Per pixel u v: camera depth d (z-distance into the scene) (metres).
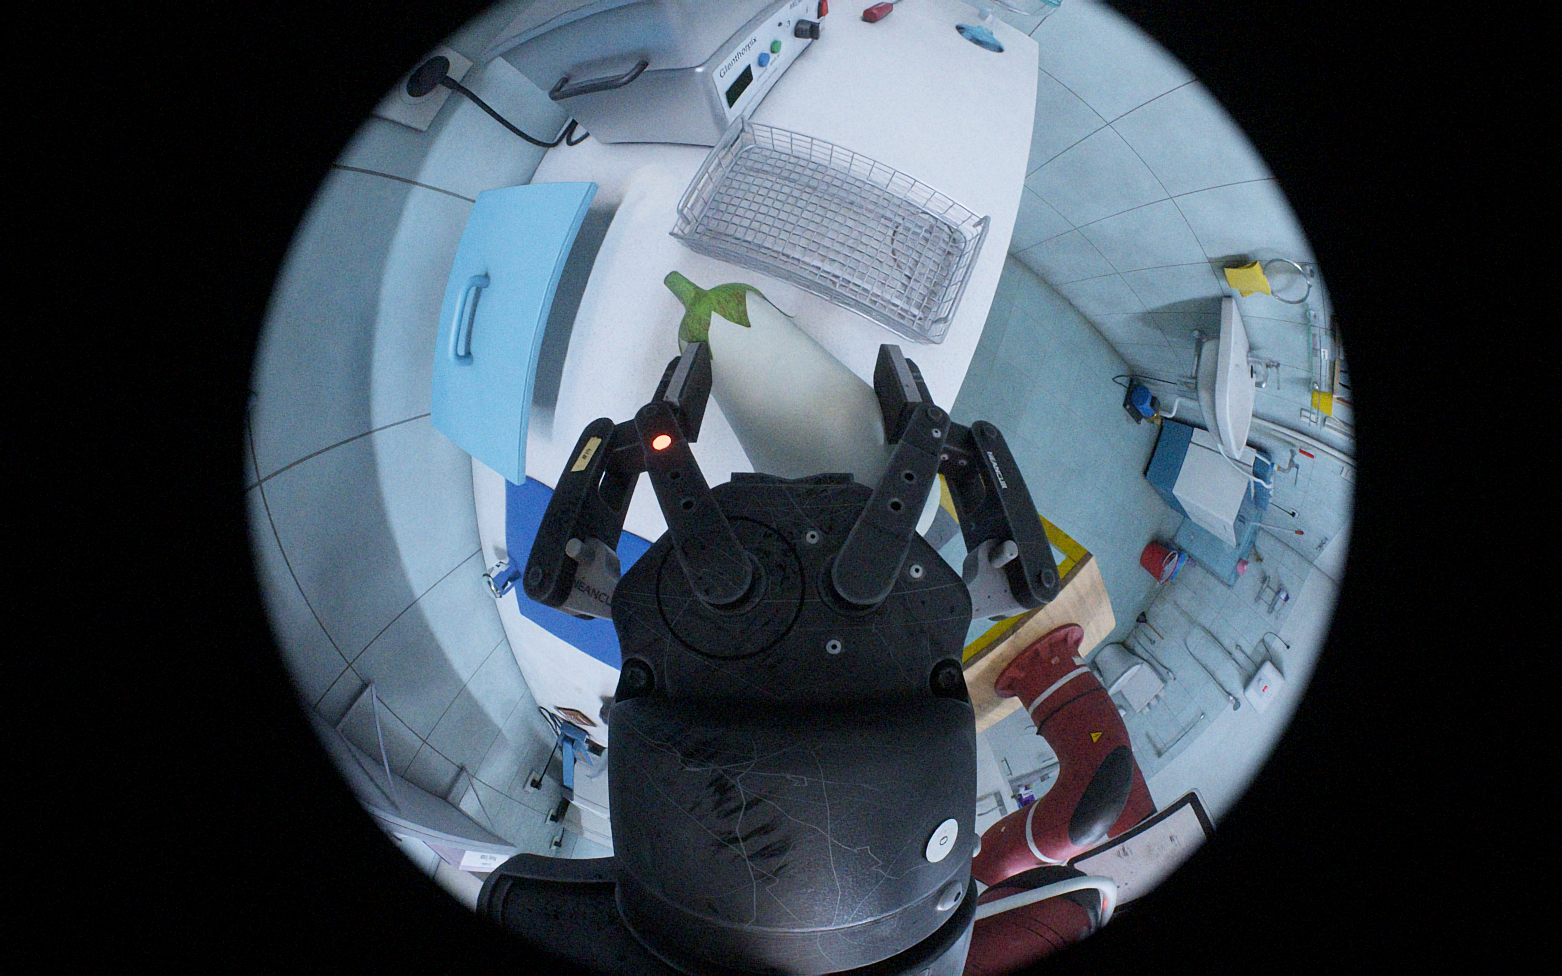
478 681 0.290
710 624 0.056
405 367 0.139
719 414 0.272
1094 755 0.159
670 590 0.060
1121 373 1.053
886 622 0.057
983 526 0.081
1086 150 0.258
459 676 0.241
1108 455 1.192
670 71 0.081
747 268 0.225
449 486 0.250
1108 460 1.201
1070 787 0.146
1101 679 1.806
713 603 0.051
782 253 0.224
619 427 0.092
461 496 0.276
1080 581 0.347
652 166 0.193
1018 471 0.079
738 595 0.052
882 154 0.193
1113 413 1.121
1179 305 0.429
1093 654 1.804
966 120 0.167
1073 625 0.371
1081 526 1.322
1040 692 0.327
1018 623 0.379
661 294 0.238
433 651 0.193
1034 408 1.130
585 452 0.079
